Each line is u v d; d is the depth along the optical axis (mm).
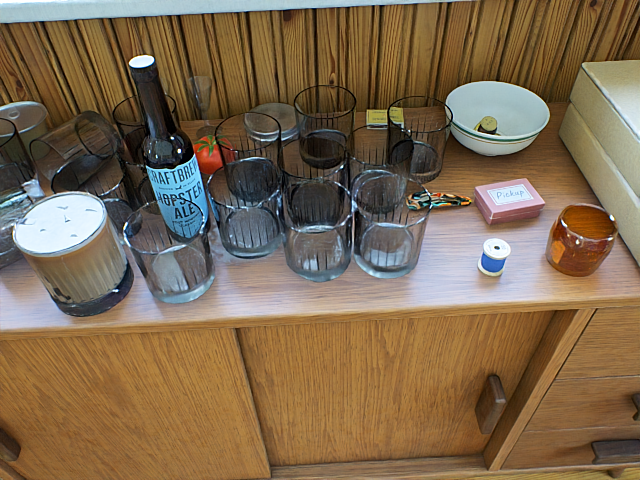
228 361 657
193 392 710
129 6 596
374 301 580
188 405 737
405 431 882
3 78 788
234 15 735
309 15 741
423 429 880
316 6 607
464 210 675
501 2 739
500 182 710
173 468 901
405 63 800
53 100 818
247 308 578
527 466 944
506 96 776
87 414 743
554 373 695
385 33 764
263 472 933
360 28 757
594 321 611
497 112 787
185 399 724
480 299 578
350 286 595
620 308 594
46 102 820
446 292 586
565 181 708
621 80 654
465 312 581
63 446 816
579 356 668
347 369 724
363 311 573
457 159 747
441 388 777
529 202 646
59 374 661
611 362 683
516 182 672
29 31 738
